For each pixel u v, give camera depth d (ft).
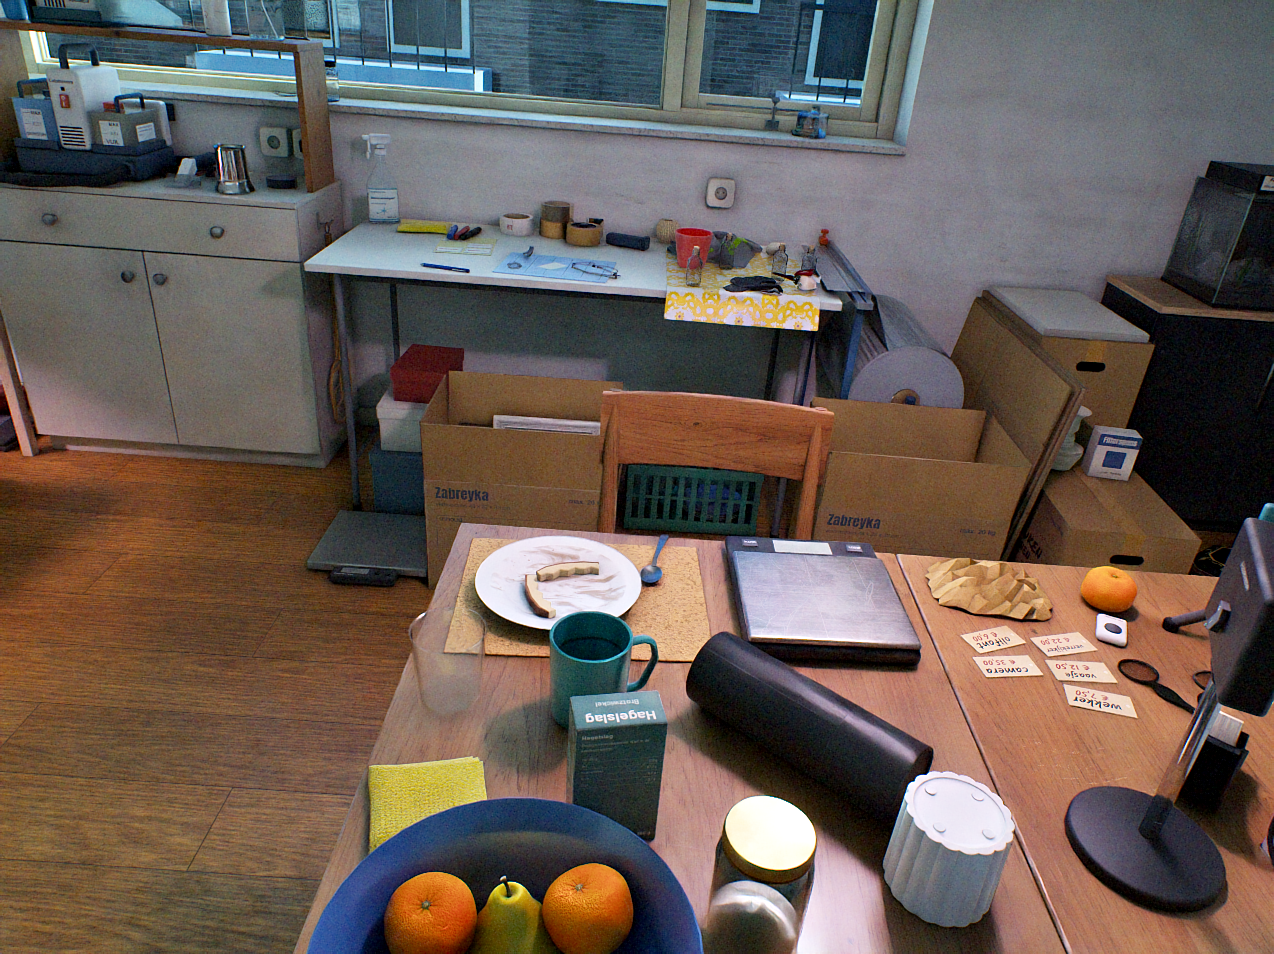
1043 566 4.035
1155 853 2.559
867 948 2.300
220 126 9.063
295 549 8.147
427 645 3.246
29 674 6.479
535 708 2.996
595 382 7.990
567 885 2.047
